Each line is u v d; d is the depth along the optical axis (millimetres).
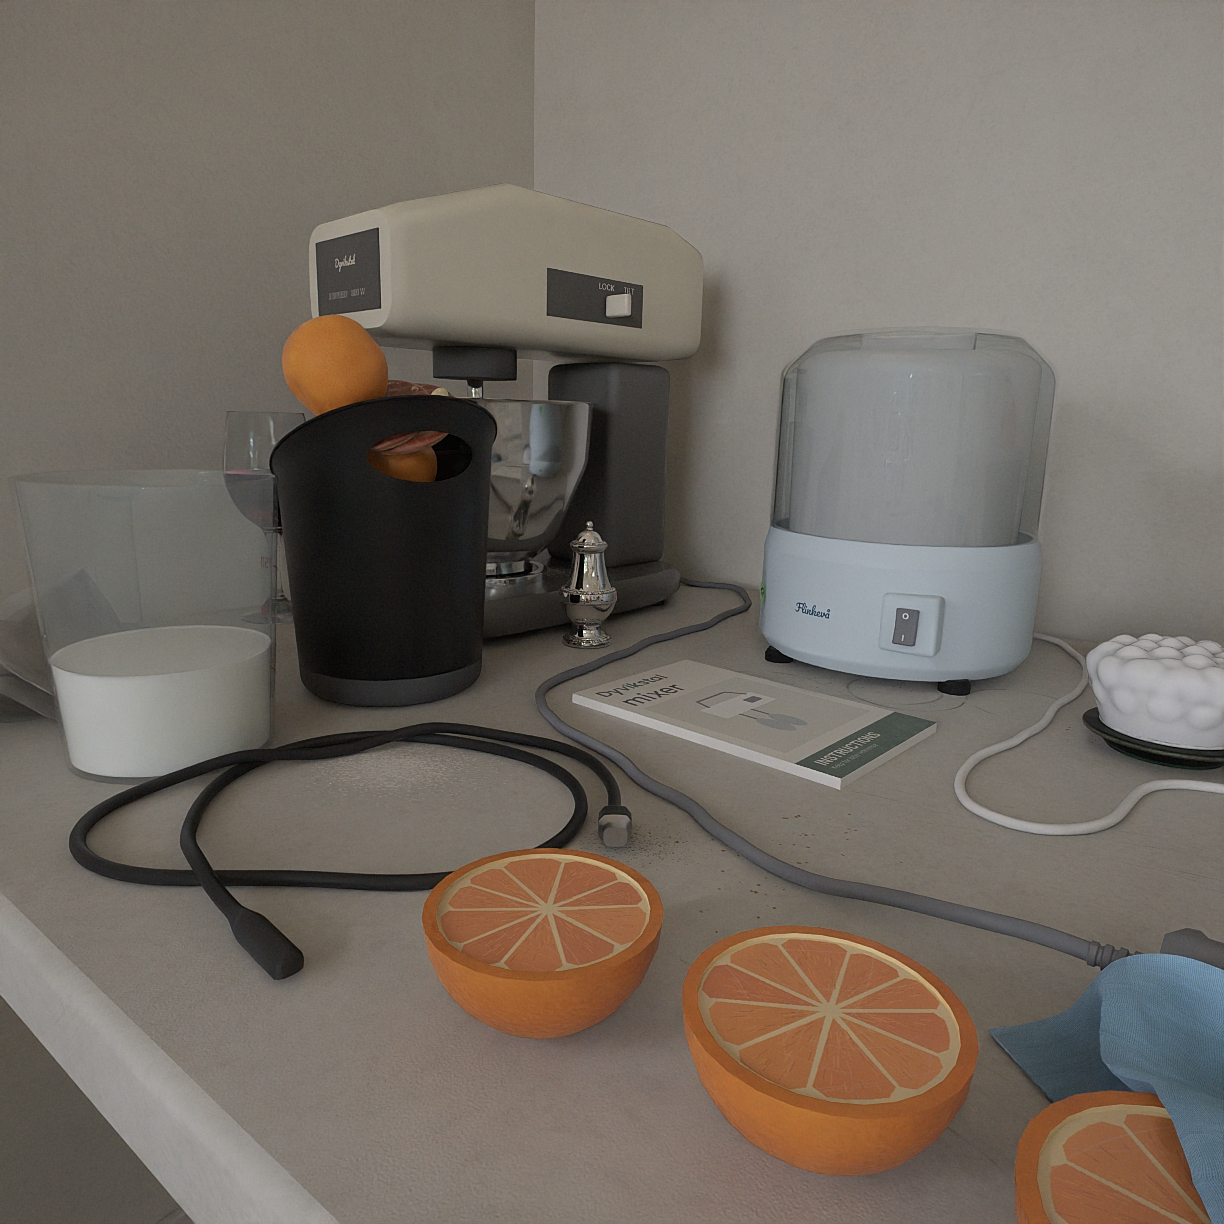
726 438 979
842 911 326
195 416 809
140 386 767
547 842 360
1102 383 743
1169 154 690
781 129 885
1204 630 725
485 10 996
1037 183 751
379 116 911
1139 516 741
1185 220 691
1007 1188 209
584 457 739
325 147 869
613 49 993
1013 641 605
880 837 386
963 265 797
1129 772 467
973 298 796
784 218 897
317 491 502
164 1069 241
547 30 1046
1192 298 695
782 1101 187
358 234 633
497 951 239
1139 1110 189
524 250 680
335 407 483
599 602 680
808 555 616
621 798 419
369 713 529
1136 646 481
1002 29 749
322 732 496
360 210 910
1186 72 676
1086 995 266
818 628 616
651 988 279
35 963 290
